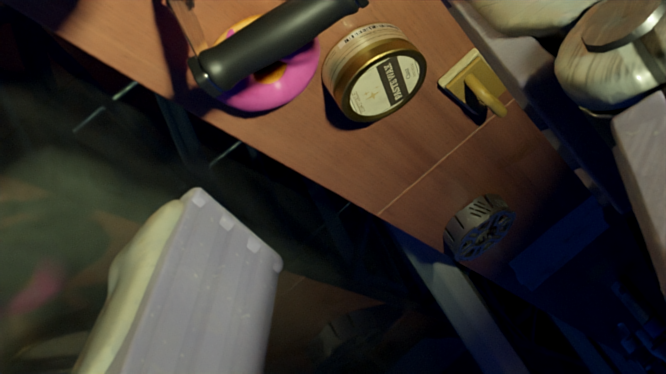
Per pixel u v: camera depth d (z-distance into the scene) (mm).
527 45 52
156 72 573
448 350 5376
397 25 720
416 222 1060
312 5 451
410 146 899
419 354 5002
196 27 496
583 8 50
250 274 79
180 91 602
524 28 54
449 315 1382
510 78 51
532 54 51
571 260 1745
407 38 707
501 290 5186
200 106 628
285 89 628
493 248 1344
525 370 1295
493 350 1328
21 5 463
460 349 5560
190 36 463
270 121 700
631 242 2011
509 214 1157
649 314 2165
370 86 682
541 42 53
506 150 1085
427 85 828
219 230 80
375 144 845
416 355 4975
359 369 4455
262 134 706
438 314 4678
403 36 700
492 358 1322
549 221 1441
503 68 52
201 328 65
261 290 77
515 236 1375
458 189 1073
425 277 1432
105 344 58
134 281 66
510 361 1310
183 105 615
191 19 496
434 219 1092
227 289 72
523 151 1127
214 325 66
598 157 51
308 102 716
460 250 1129
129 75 558
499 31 58
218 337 66
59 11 484
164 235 73
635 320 3026
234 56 443
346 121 778
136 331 58
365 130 812
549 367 8436
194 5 519
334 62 673
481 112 918
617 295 2237
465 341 1351
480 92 822
